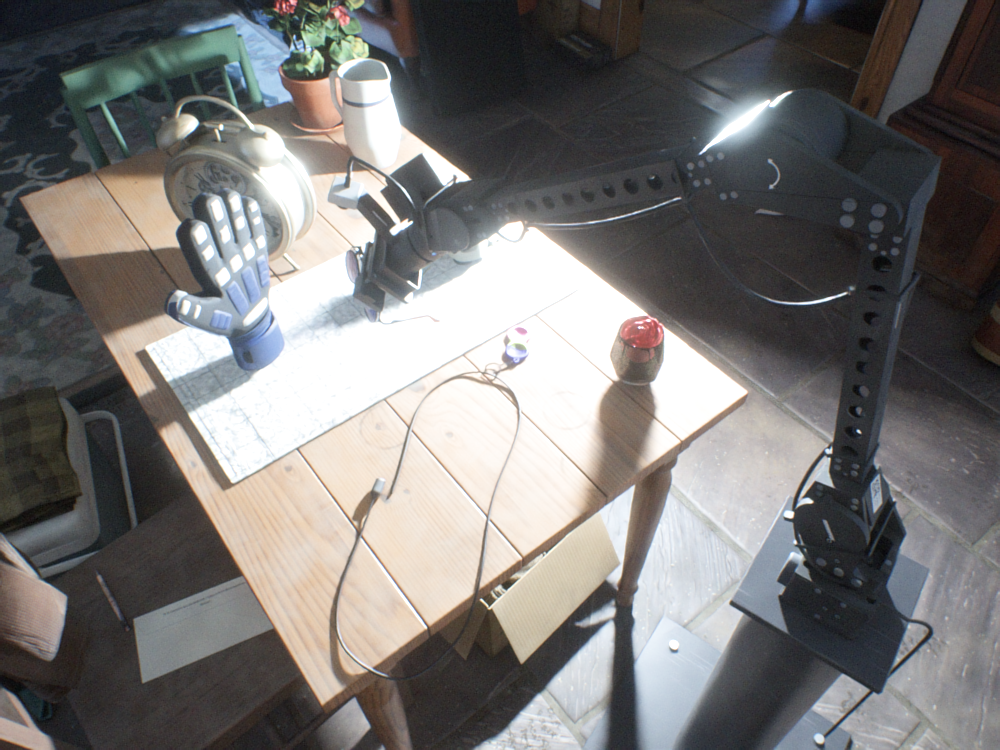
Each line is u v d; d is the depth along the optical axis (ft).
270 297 4.149
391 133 4.774
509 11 9.659
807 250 8.134
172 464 6.415
